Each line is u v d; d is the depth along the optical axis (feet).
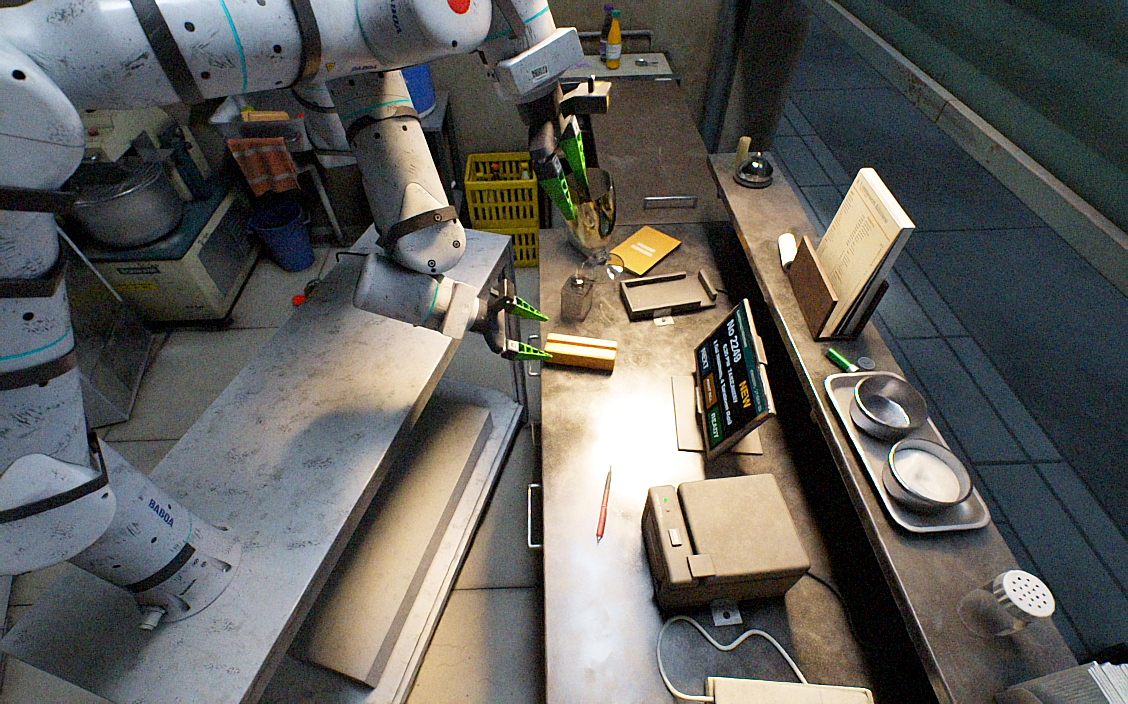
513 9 1.897
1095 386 7.009
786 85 6.725
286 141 6.758
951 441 6.510
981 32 2.596
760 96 6.820
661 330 3.771
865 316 2.667
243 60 1.650
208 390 7.325
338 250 9.363
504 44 1.985
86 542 1.855
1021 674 1.779
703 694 2.310
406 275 2.867
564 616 2.533
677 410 3.286
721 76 6.776
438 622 5.282
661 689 2.326
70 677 2.497
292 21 1.698
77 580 2.797
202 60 1.574
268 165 6.944
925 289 8.331
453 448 5.675
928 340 7.620
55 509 1.717
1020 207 9.731
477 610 5.348
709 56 7.365
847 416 2.476
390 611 4.600
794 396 3.360
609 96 2.191
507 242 4.662
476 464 5.909
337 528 2.953
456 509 5.560
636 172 5.201
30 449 1.606
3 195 1.245
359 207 9.029
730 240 4.444
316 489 3.115
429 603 4.946
